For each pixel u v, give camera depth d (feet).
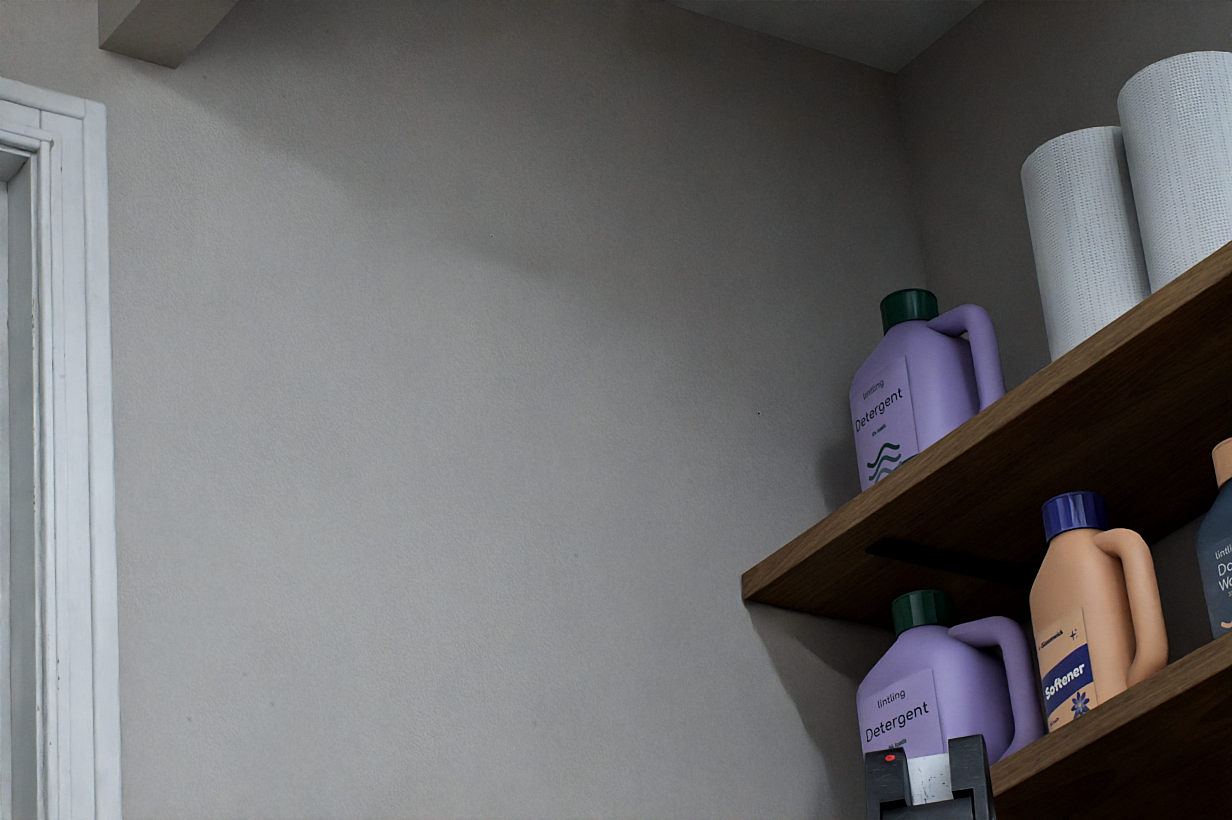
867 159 12.517
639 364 11.438
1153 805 9.824
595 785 10.556
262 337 10.606
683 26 12.285
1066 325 10.549
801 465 11.648
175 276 10.524
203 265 10.603
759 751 10.983
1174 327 9.825
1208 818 9.953
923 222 12.485
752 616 11.222
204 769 9.802
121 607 9.887
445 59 11.562
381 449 10.672
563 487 11.016
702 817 10.734
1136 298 10.477
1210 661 9.038
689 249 11.806
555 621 10.754
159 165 10.680
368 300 10.909
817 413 11.800
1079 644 9.884
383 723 10.218
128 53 10.789
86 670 9.686
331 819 9.966
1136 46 11.676
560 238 11.492
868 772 8.637
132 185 10.587
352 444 10.617
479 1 11.772
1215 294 9.674
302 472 10.462
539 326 11.265
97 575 9.826
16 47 10.573
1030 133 12.066
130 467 10.119
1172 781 9.671
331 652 10.227
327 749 10.066
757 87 12.360
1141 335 9.850
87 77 10.676
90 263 10.301
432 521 10.658
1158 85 10.431
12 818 9.574
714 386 11.585
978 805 8.432
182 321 10.463
